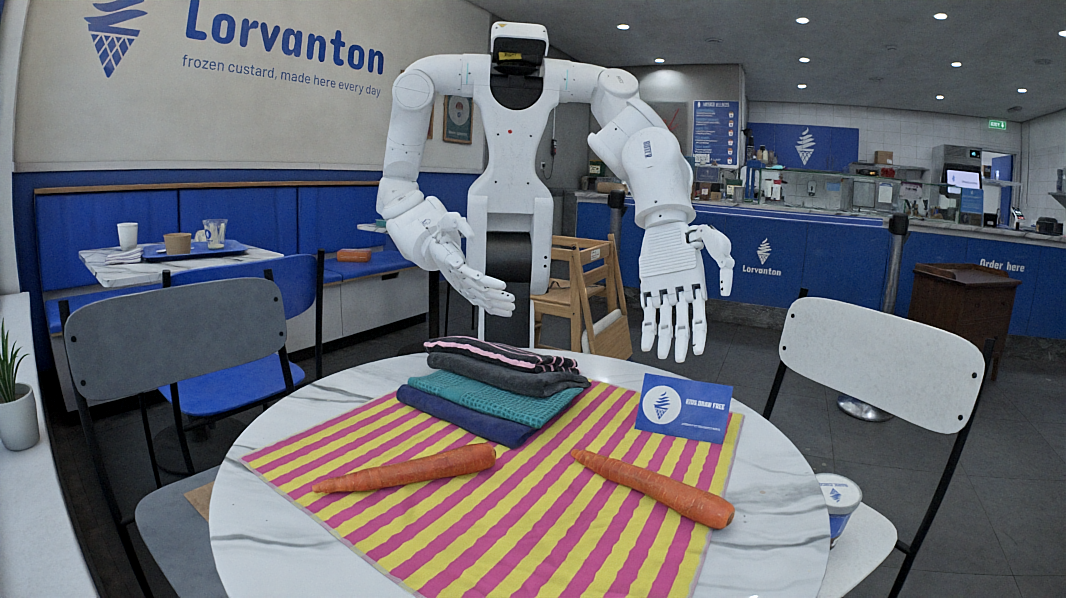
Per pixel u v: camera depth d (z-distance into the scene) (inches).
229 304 29.85
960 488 42.62
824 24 134.83
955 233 93.61
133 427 52.77
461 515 13.00
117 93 64.18
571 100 41.65
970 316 69.84
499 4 153.41
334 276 92.53
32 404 18.46
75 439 44.84
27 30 46.11
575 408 20.81
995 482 41.08
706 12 144.60
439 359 21.98
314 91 104.94
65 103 55.47
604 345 72.99
